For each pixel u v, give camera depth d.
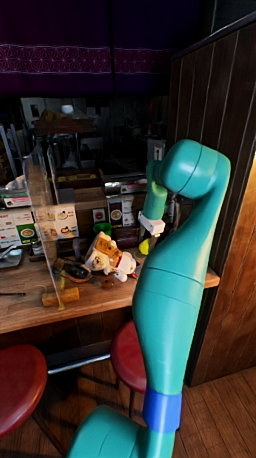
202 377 1.189
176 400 0.222
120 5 1.311
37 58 1.338
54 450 1.009
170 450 0.211
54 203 0.910
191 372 1.162
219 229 0.733
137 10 1.343
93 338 1.312
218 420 1.091
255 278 0.824
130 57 1.454
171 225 1.095
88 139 5.565
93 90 1.482
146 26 1.390
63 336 1.232
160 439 0.202
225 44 0.579
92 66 1.429
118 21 1.344
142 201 0.976
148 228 0.778
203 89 0.701
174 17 1.404
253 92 0.516
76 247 0.722
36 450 1.011
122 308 1.236
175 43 1.477
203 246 0.282
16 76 1.332
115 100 8.872
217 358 1.111
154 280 0.264
